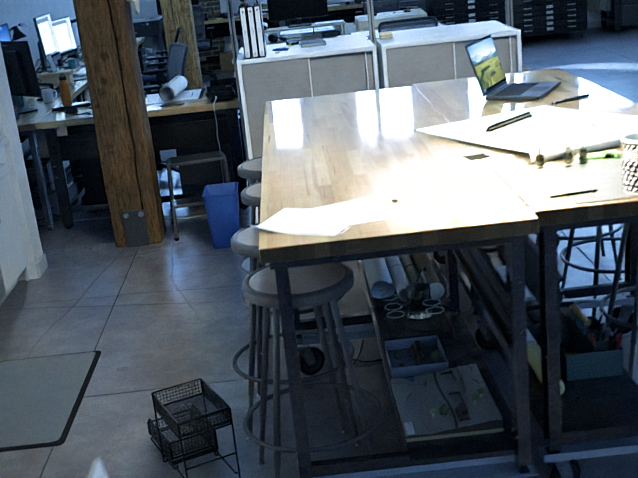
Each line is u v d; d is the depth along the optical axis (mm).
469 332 3712
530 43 13359
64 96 6983
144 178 5986
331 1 14050
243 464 3441
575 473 3061
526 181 2972
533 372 3337
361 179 3206
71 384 4218
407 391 3260
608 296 3908
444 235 2614
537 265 3016
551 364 2862
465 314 4526
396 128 3941
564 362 3257
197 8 12614
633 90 9340
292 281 3018
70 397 4094
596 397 3123
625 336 4119
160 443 3481
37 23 8552
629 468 3164
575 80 4576
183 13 9827
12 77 6799
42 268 5776
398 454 2922
